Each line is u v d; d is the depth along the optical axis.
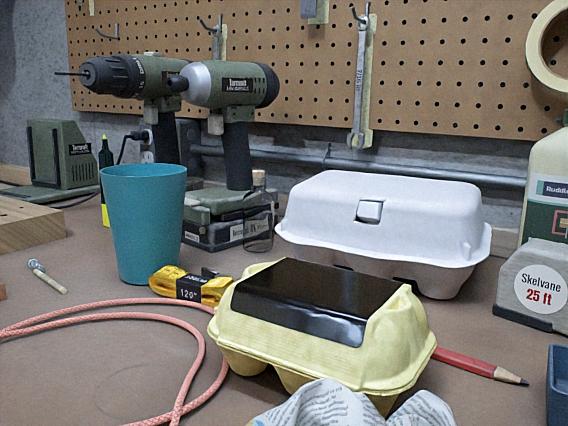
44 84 1.095
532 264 0.414
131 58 0.578
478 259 0.441
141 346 0.379
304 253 0.509
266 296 0.311
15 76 1.155
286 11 0.698
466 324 0.427
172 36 0.825
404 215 0.456
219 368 0.352
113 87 0.552
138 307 0.447
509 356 0.376
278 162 0.771
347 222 0.479
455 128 0.601
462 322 0.431
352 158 0.711
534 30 0.505
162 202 0.471
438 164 0.644
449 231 0.440
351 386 0.270
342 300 0.302
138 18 0.861
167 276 0.460
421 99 0.617
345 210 0.479
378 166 0.674
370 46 0.639
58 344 0.379
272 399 0.318
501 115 0.569
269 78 0.631
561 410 0.284
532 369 0.358
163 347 0.379
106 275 0.520
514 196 0.600
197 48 0.800
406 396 0.324
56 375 0.338
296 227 0.502
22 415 0.295
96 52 0.940
